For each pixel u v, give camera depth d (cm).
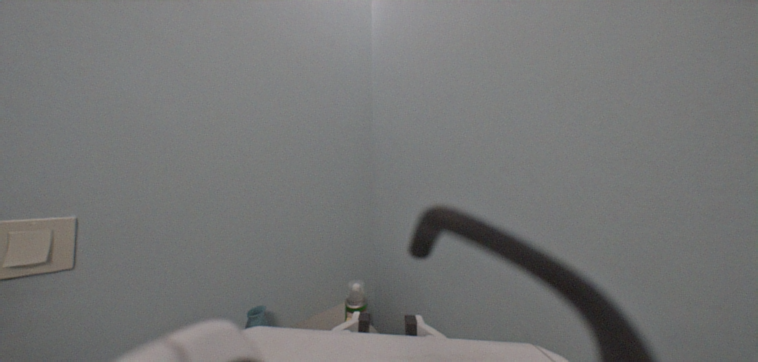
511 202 32.0
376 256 65.2
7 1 26.2
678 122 19.7
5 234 25.2
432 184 45.9
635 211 21.7
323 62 56.8
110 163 31.2
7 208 25.7
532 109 29.9
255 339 10.2
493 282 34.1
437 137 44.9
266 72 46.7
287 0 50.6
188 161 37.2
